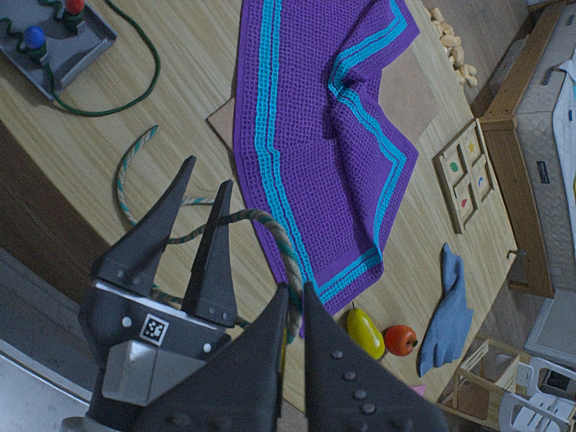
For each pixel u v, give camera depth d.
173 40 0.414
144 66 0.398
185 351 0.215
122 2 0.372
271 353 0.118
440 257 0.756
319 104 0.536
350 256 0.599
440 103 0.722
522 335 3.007
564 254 2.025
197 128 0.442
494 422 1.808
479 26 2.186
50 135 0.346
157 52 0.401
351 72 0.522
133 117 0.397
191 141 0.440
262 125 0.485
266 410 0.090
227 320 0.251
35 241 0.921
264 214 0.208
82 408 0.461
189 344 0.219
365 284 0.622
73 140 0.361
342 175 0.570
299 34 0.509
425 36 0.685
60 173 0.356
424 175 0.702
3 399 0.394
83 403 0.462
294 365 0.555
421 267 0.719
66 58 0.341
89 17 0.349
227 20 0.450
